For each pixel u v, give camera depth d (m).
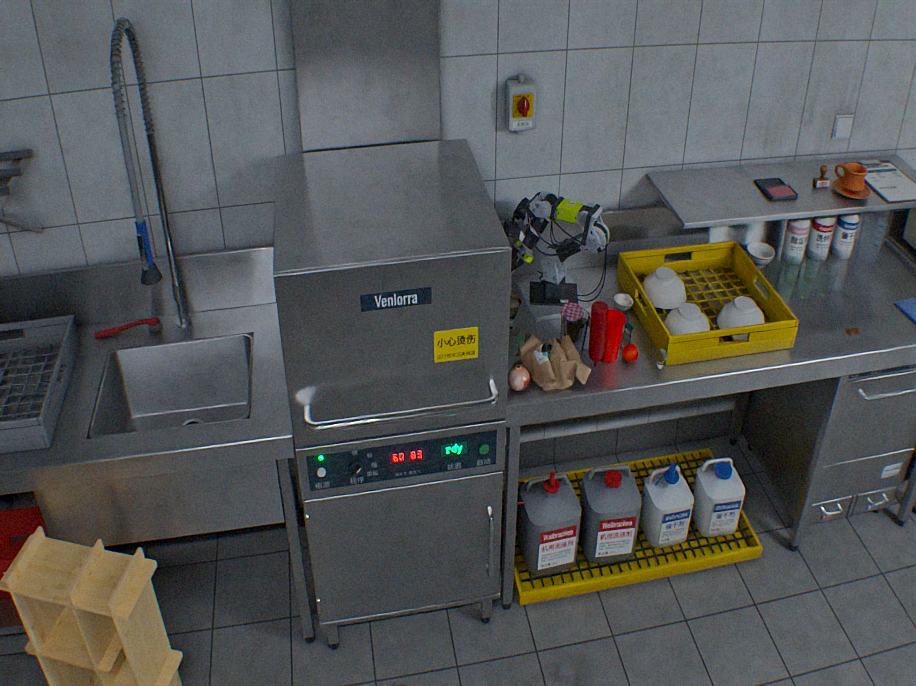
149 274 2.401
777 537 3.334
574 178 3.024
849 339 2.850
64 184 2.652
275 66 2.616
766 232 3.286
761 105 3.026
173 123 2.635
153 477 2.441
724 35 2.863
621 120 2.948
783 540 3.321
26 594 2.254
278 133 2.724
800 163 3.161
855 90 3.072
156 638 2.465
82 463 2.339
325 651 2.933
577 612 3.068
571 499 3.065
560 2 2.697
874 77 3.060
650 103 2.937
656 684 2.831
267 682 2.831
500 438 2.563
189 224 2.813
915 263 3.256
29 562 2.338
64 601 2.238
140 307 2.902
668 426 3.709
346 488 2.539
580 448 3.661
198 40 2.526
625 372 2.707
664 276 2.976
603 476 3.137
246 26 2.537
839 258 3.269
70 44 2.447
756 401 3.580
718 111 3.005
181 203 2.771
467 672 2.874
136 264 2.821
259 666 2.879
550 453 3.639
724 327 2.857
